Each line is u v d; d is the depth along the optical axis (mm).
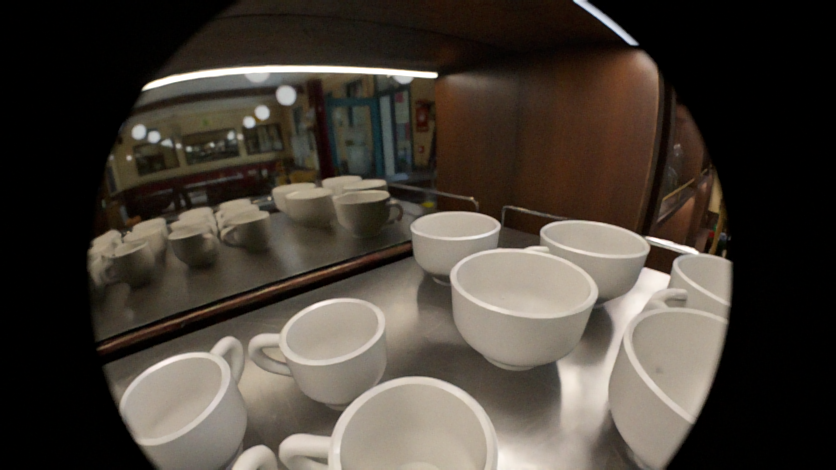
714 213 1638
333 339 198
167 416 139
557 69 373
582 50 334
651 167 324
